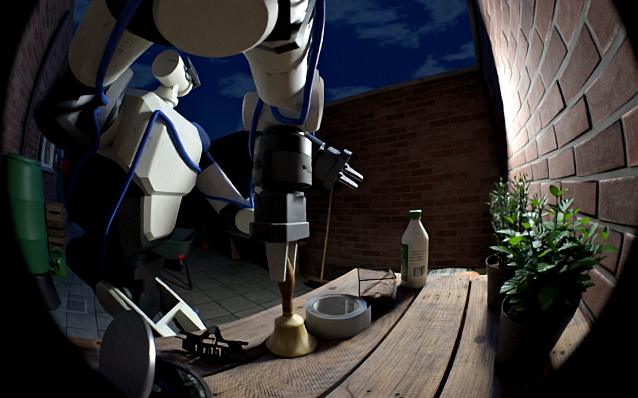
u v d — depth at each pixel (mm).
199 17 102
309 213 2832
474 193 1761
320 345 270
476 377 119
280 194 291
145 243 300
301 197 330
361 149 2535
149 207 306
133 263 291
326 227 2460
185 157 393
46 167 1326
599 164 162
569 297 86
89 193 242
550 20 237
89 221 239
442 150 2008
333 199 2654
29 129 759
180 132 367
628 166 77
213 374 165
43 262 434
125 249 263
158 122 301
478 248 1634
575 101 237
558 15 198
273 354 237
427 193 2034
